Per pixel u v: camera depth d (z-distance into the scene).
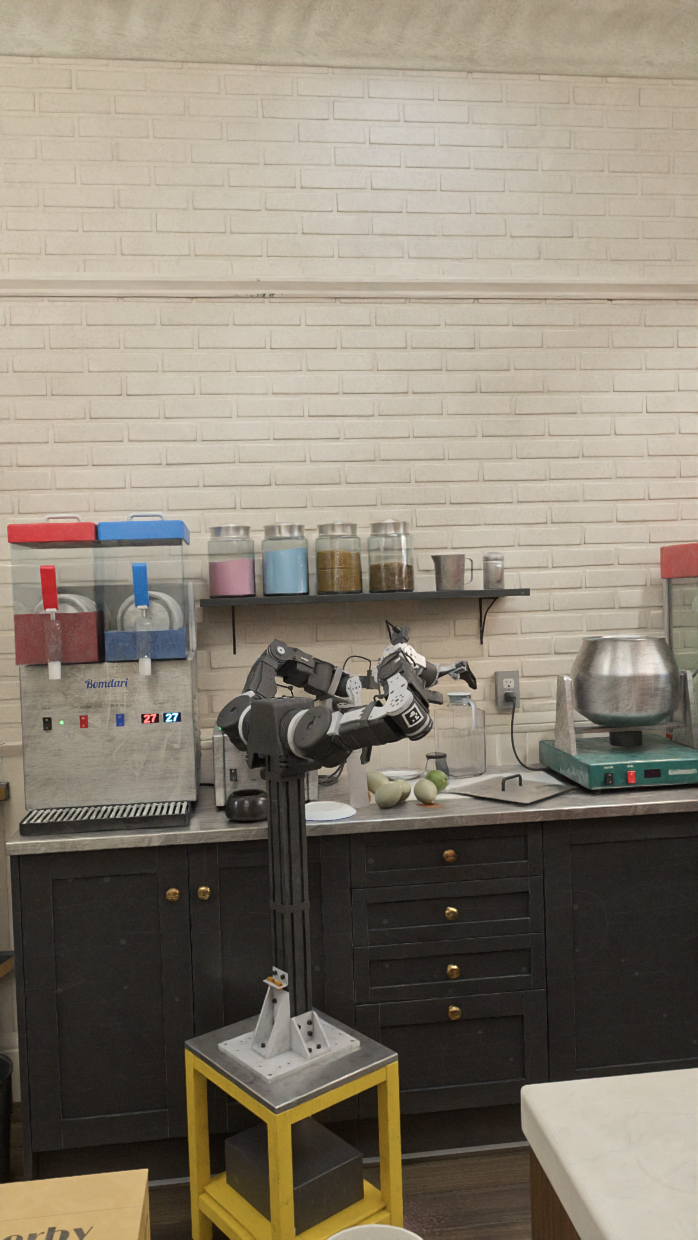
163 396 2.775
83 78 2.719
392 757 2.883
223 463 2.802
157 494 2.777
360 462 2.852
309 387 2.822
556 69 2.871
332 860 2.310
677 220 2.952
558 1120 0.712
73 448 2.745
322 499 2.837
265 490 2.815
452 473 2.883
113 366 2.752
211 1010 2.284
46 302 2.728
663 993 2.433
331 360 2.828
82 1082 2.259
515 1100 2.384
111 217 2.738
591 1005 2.410
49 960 2.234
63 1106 2.255
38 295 2.711
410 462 2.870
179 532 2.315
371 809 2.390
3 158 2.701
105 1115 2.264
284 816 2.012
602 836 2.393
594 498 2.941
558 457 2.923
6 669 2.739
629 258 2.932
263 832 2.247
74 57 2.708
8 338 2.713
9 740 2.745
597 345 2.929
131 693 2.389
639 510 2.959
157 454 2.774
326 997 2.318
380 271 2.839
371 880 2.323
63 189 2.721
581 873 2.397
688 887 2.434
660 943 2.428
